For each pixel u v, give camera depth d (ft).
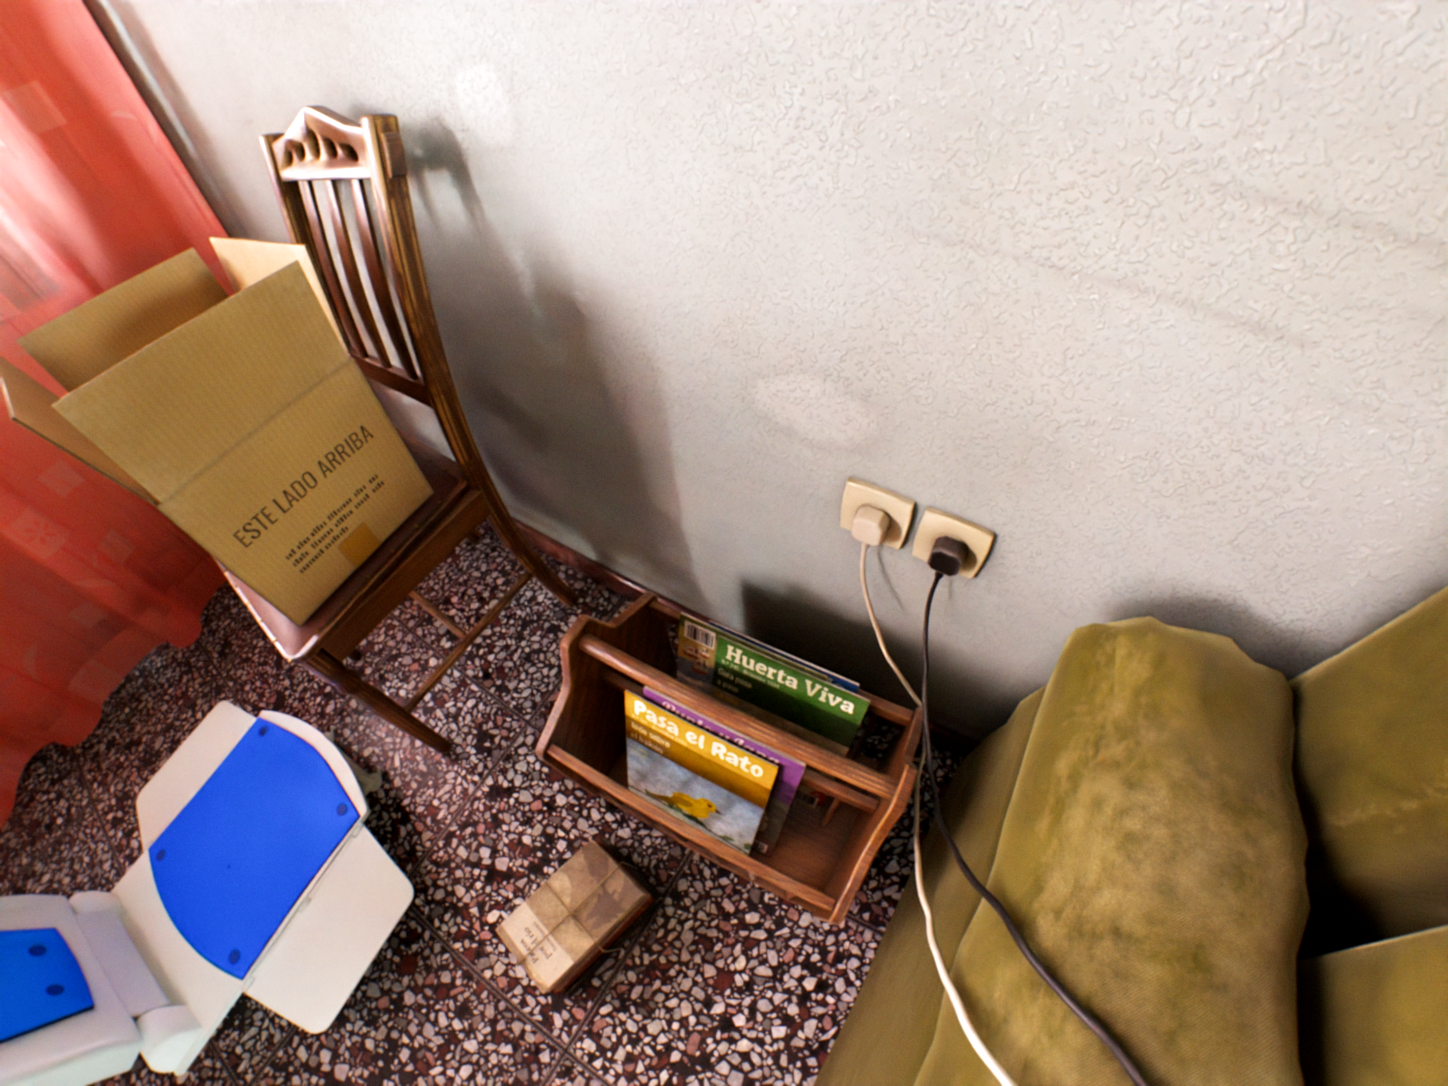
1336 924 1.022
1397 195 0.617
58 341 1.567
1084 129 0.831
